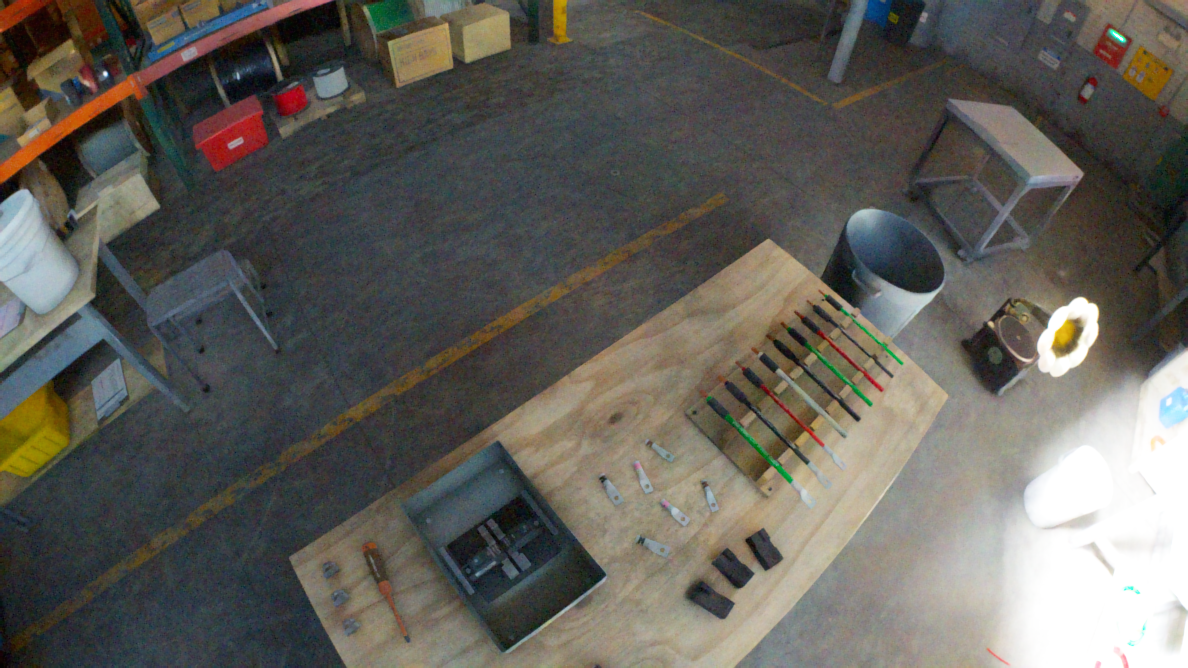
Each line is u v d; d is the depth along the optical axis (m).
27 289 1.010
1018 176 2.046
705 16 4.647
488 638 0.801
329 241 2.494
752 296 1.287
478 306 2.267
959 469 1.842
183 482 1.668
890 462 1.019
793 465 1.005
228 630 1.358
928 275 1.703
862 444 1.046
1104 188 3.700
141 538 1.492
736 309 1.259
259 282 2.199
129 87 2.012
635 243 2.533
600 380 1.127
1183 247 2.767
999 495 1.757
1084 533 1.497
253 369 2.016
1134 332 2.324
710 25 4.511
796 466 1.004
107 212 2.392
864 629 1.477
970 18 4.664
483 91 3.444
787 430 1.053
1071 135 4.315
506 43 3.850
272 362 2.044
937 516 1.721
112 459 1.671
